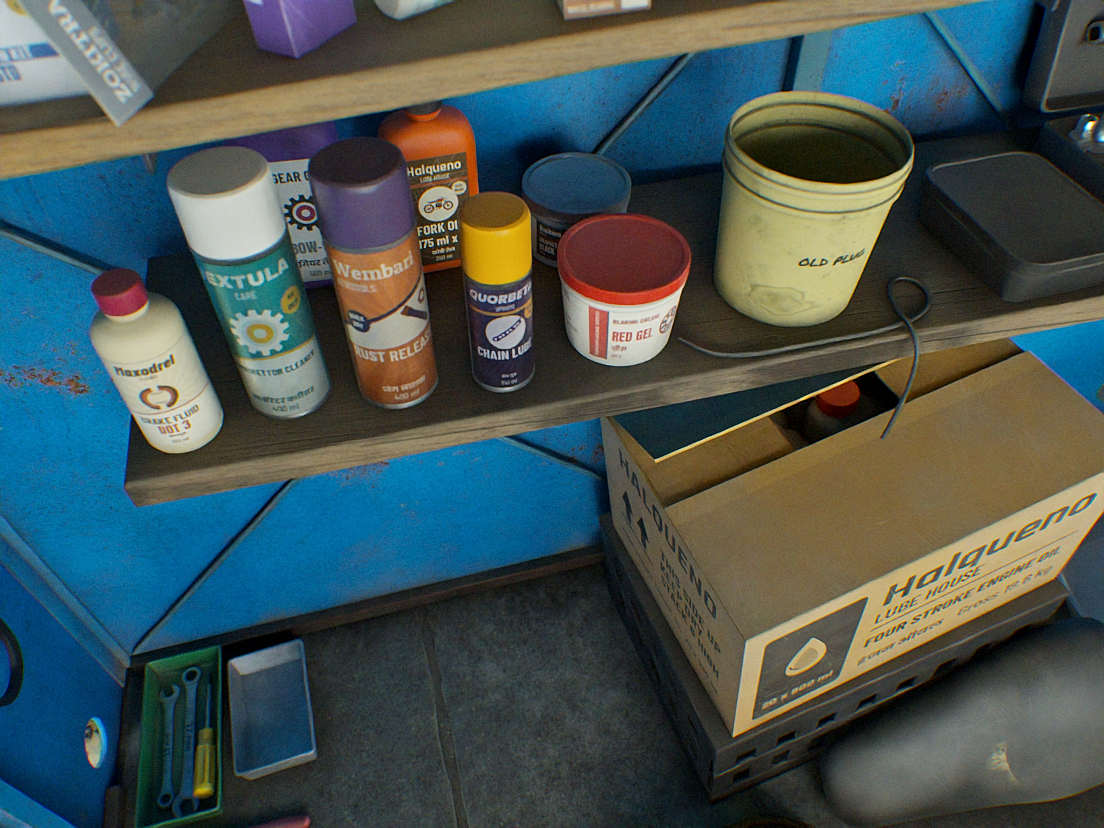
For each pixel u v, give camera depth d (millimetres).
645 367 686
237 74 437
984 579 944
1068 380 1433
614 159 872
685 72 820
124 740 1252
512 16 466
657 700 1271
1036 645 1077
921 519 835
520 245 570
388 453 649
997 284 739
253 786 1200
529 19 463
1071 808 1156
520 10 471
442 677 1304
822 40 811
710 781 1191
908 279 759
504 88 784
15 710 991
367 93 438
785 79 852
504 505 1272
